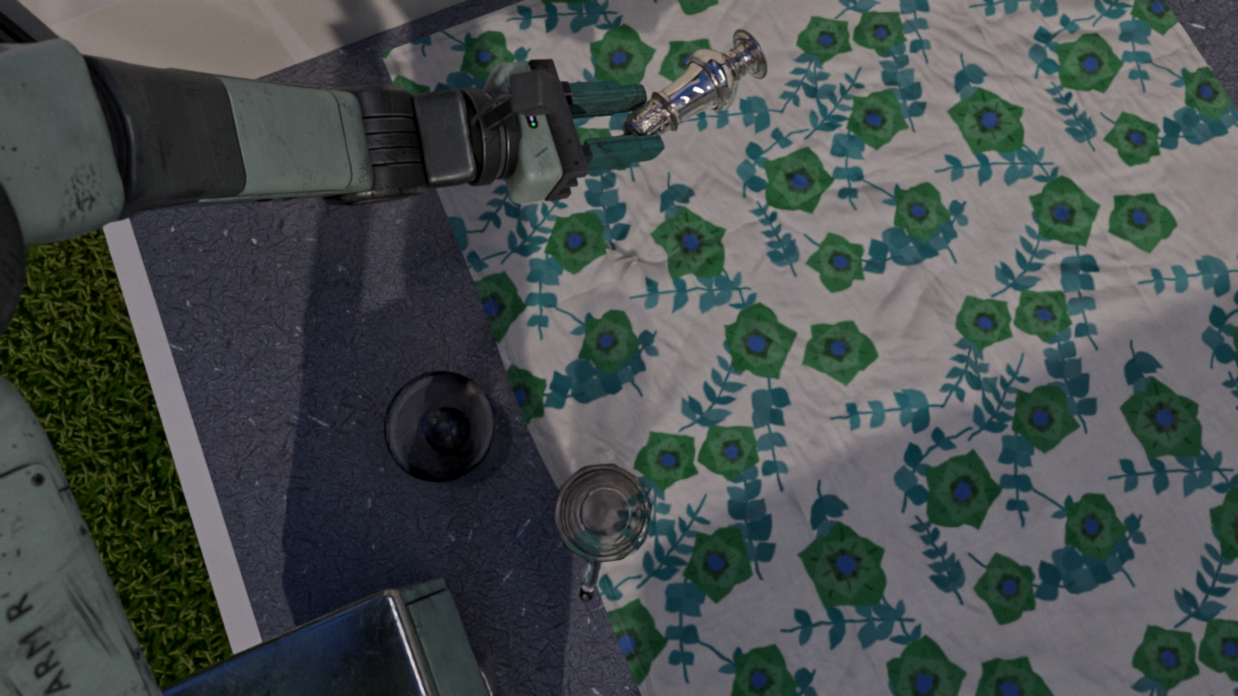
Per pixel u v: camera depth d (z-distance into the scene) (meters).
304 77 0.871
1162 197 0.839
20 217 0.274
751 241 0.828
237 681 0.509
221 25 0.781
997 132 0.856
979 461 0.775
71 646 0.270
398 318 0.811
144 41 0.761
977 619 0.745
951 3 0.891
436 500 0.770
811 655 0.738
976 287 0.817
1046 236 0.830
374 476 0.775
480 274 0.820
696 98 0.627
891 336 0.806
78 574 0.276
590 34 0.882
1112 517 0.766
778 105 0.863
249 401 0.792
